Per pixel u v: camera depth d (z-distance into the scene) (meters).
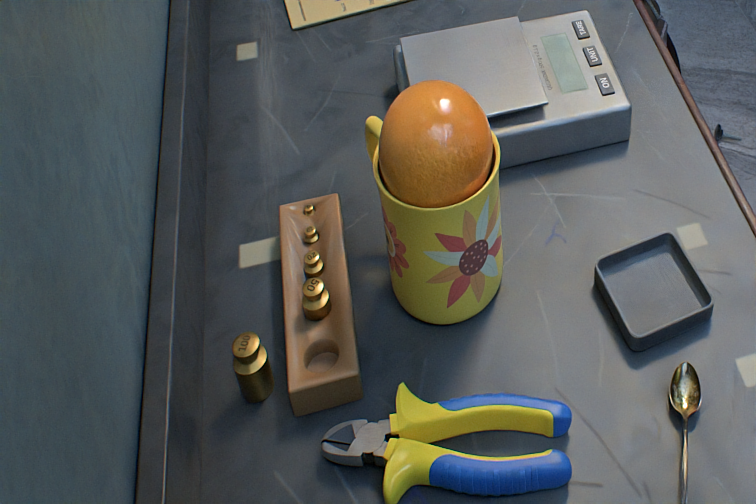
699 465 0.574
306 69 0.832
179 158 0.645
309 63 0.838
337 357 0.607
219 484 0.558
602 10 0.906
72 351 0.421
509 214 0.716
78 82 0.491
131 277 0.537
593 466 0.572
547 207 0.722
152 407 0.510
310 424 0.587
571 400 0.604
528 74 0.760
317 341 0.601
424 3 0.906
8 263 0.364
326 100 0.803
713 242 0.701
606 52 0.803
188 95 0.706
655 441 0.585
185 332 0.576
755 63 2.389
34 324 0.381
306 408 0.587
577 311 0.653
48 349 0.392
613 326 0.645
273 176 0.738
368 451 0.558
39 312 0.388
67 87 0.471
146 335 0.551
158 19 0.724
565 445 0.581
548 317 0.649
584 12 0.841
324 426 0.586
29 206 0.395
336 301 0.623
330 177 0.739
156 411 0.508
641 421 0.594
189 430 0.548
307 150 0.759
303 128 0.778
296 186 0.731
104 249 0.493
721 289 0.670
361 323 0.642
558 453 0.555
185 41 0.736
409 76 0.754
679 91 0.824
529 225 0.708
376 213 0.713
